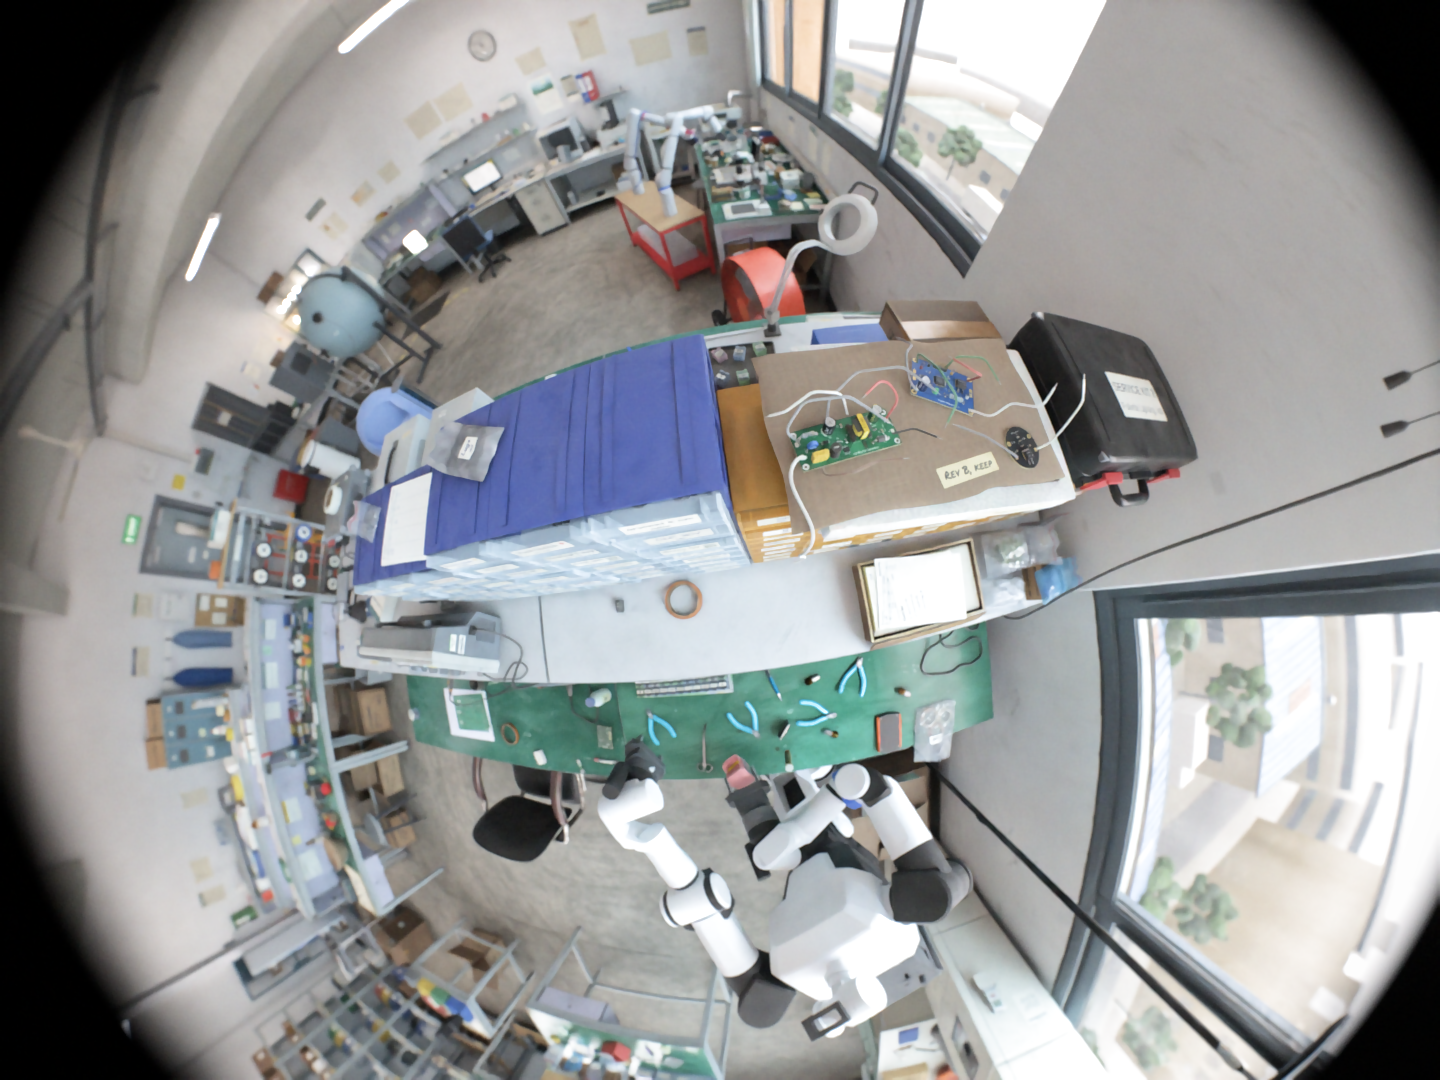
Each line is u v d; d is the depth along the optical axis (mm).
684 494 237
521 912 1384
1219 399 156
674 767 867
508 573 376
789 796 864
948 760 1282
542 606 659
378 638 467
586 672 624
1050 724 651
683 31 1049
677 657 616
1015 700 833
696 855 1471
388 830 1216
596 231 2627
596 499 243
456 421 282
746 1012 250
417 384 2479
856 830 1075
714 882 426
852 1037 911
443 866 1465
